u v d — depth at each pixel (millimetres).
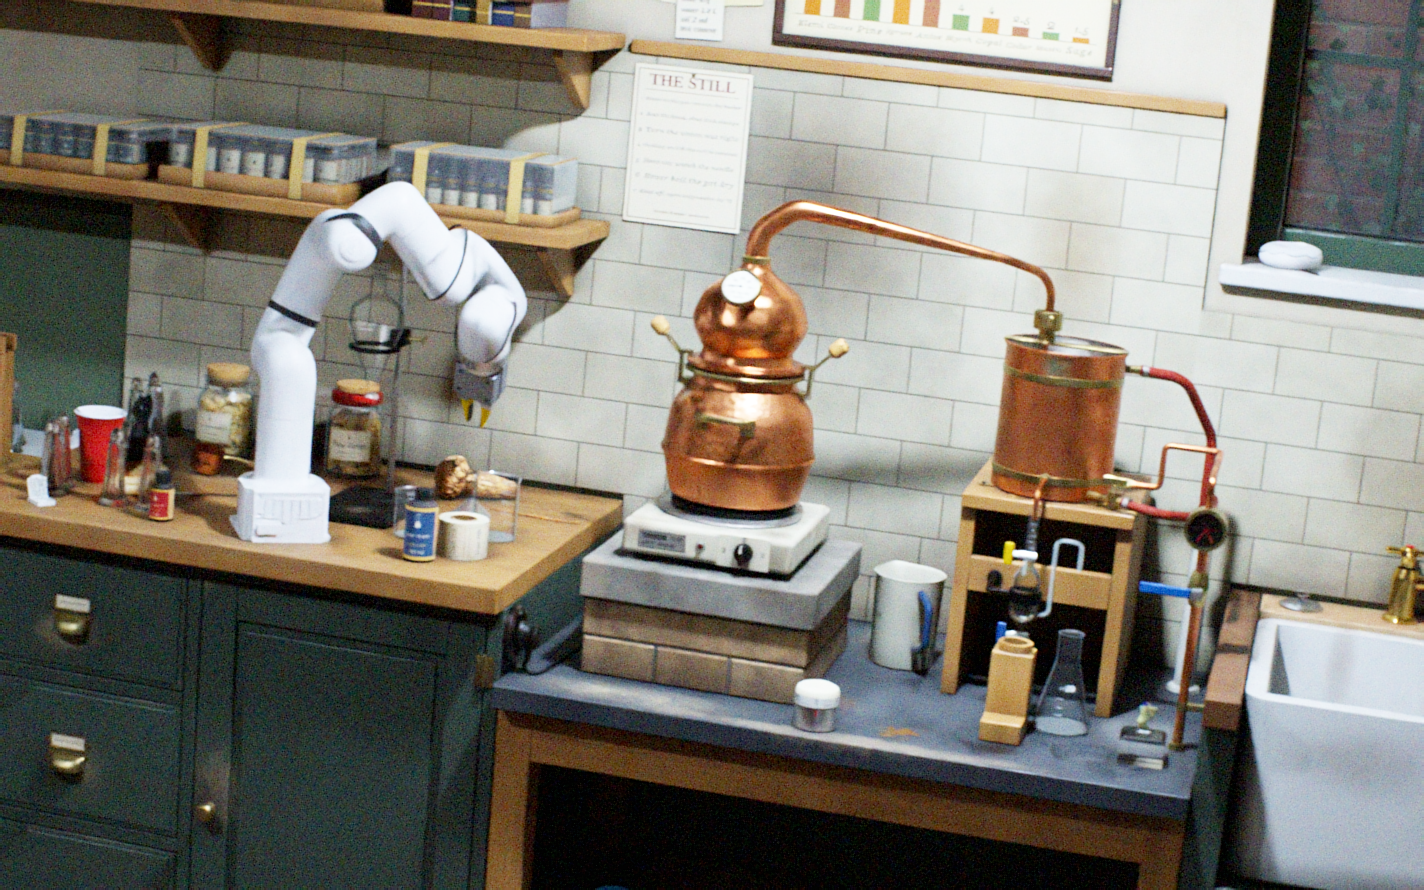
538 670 3726
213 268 4341
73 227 4400
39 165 4177
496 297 3866
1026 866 4179
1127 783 3479
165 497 3811
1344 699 3865
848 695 3765
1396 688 3844
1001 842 4182
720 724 3586
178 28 4136
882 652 3921
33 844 3927
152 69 4307
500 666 3692
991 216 4008
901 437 4102
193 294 4358
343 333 4303
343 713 3765
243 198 4070
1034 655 3634
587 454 4234
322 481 3841
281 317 3868
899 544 4132
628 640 3736
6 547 3853
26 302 4446
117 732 3858
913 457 4103
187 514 3879
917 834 4215
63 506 3855
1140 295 3972
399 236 3776
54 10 4343
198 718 3822
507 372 4244
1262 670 3607
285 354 3756
